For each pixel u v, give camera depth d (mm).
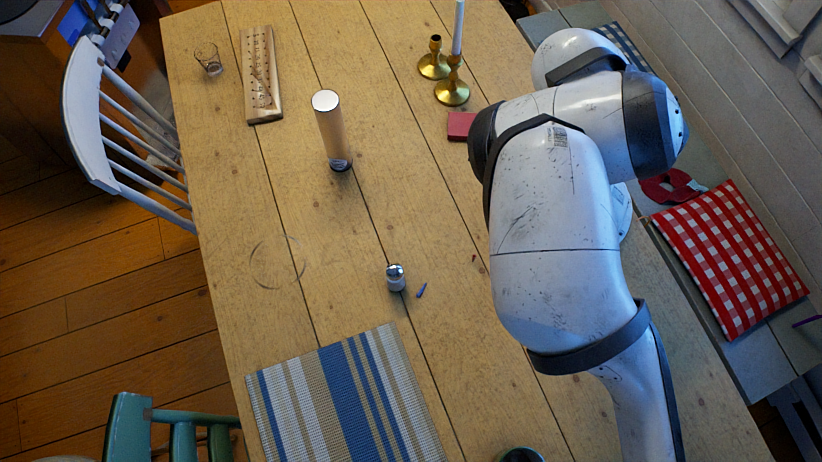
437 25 1311
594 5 1786
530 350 433
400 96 1207
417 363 937
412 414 895
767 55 1281
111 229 1878
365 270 1017
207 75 1237
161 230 1877
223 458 986
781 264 1307
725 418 888
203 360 1669
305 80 1228
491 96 1208
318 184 1102
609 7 1873
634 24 1771
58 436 1544
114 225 1886
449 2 1349
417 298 992
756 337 1260
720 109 1519
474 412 899
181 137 1155
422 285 1003
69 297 1757
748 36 1319
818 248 1315
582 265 374
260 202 1082
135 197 1076
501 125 501
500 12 1334
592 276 375
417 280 1008
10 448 1518
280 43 1283
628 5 1764
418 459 862
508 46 1280
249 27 1309
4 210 1911
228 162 1126
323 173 1114
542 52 549
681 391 911
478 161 515
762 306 1256
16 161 2015
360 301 989
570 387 918
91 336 1695
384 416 894
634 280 1008
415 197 1089
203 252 1031
